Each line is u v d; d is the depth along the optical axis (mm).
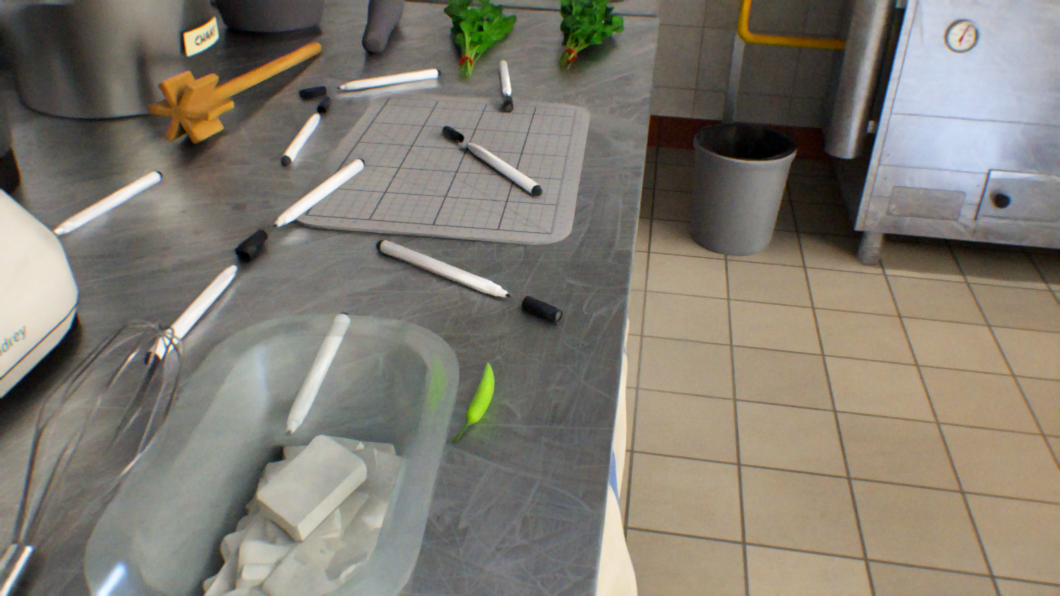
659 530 1597
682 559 1542
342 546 368
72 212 721
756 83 2935
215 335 581
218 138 856
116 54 860
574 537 443
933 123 2162
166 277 640
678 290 2286
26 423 505
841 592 1490
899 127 2179
